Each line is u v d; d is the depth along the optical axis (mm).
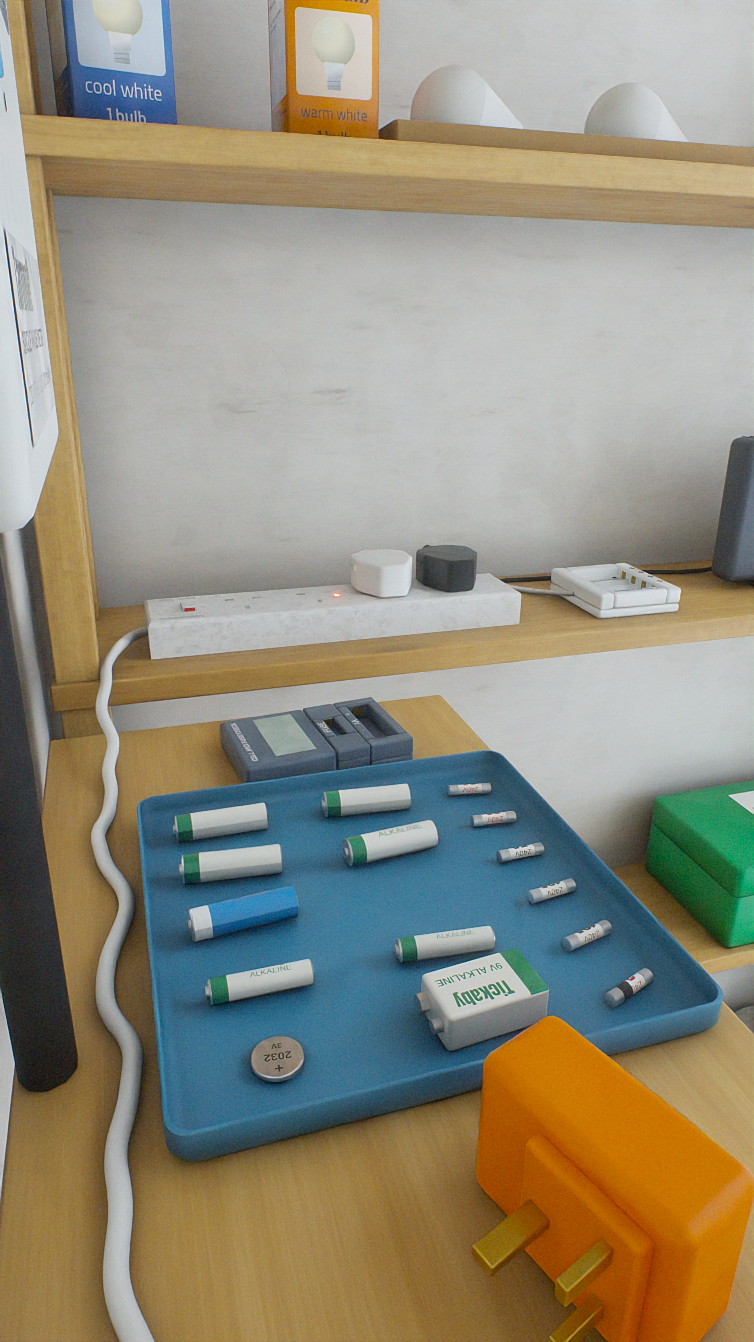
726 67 761
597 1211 224
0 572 254
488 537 855
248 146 507
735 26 751
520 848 446
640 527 903
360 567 692
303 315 730
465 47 694
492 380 799
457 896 419
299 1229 268
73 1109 307
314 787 507
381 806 483
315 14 544
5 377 156
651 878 1021
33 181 486
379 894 420
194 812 487
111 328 690
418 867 441
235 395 737
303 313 729
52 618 574
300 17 542
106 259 672
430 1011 338
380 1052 329
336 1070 321
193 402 729
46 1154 291
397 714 620
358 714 596
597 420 845
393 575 680
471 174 550
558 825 464
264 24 648
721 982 1205
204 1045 331
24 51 464
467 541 850
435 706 634
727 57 758
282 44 556
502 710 933
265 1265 257
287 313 726
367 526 813
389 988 361
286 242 706
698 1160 229
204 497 759
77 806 499
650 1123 240
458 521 839
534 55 711
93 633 586
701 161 645
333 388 759
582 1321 225
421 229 734
